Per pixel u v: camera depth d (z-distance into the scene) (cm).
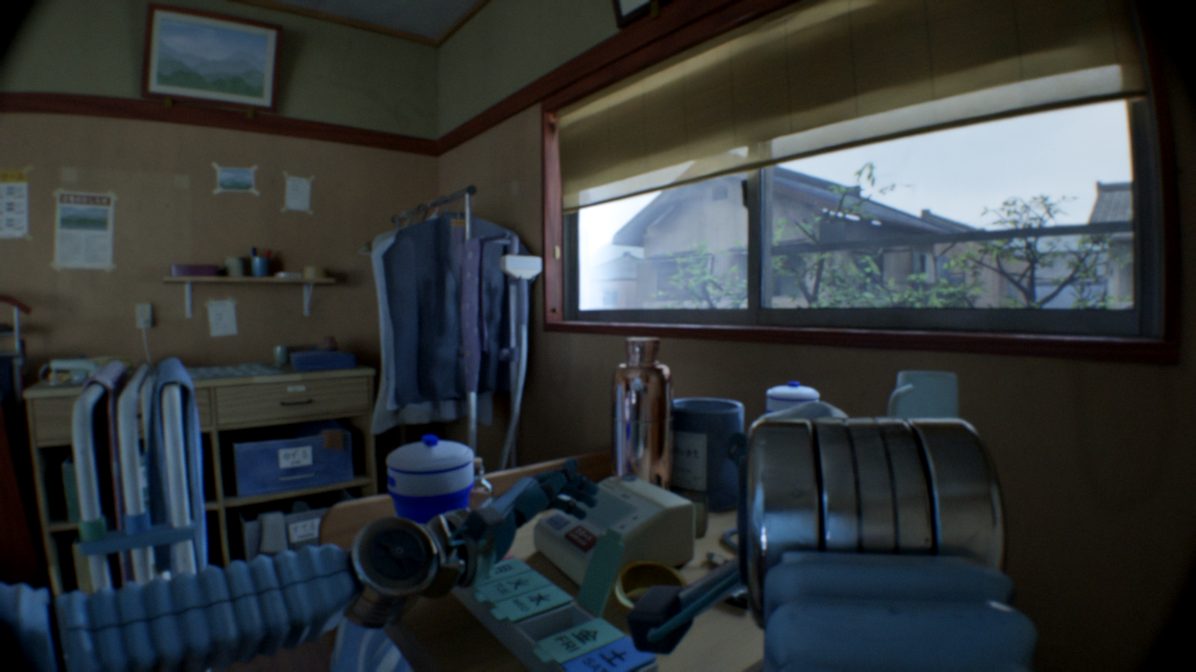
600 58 180.1
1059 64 88.2
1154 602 76.3
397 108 273.9
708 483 74.3
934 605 11.1
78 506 162.3
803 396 94.3
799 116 130.9
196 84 215.9
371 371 220.0
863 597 11.9
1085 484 86.7
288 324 248.0
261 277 224.4
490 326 211.6
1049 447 91.4
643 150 172.4
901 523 14.1
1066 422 89.2
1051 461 91.1
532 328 222.6
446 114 278.9
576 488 59.0
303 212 249.8
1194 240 72.4
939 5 102.9
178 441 60.5
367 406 220.9
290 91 243.0
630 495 61.8
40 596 27.8
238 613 33.4
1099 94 83.7
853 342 118.7
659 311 179.7
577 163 198.2
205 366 227.7
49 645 25.1
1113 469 83.2
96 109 195.3
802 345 130.4
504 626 44.1
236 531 214.6
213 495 197.4
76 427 54.4
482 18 246.9
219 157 227.1
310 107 248.8
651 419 69.5
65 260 193.9
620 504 60.6
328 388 211.5
